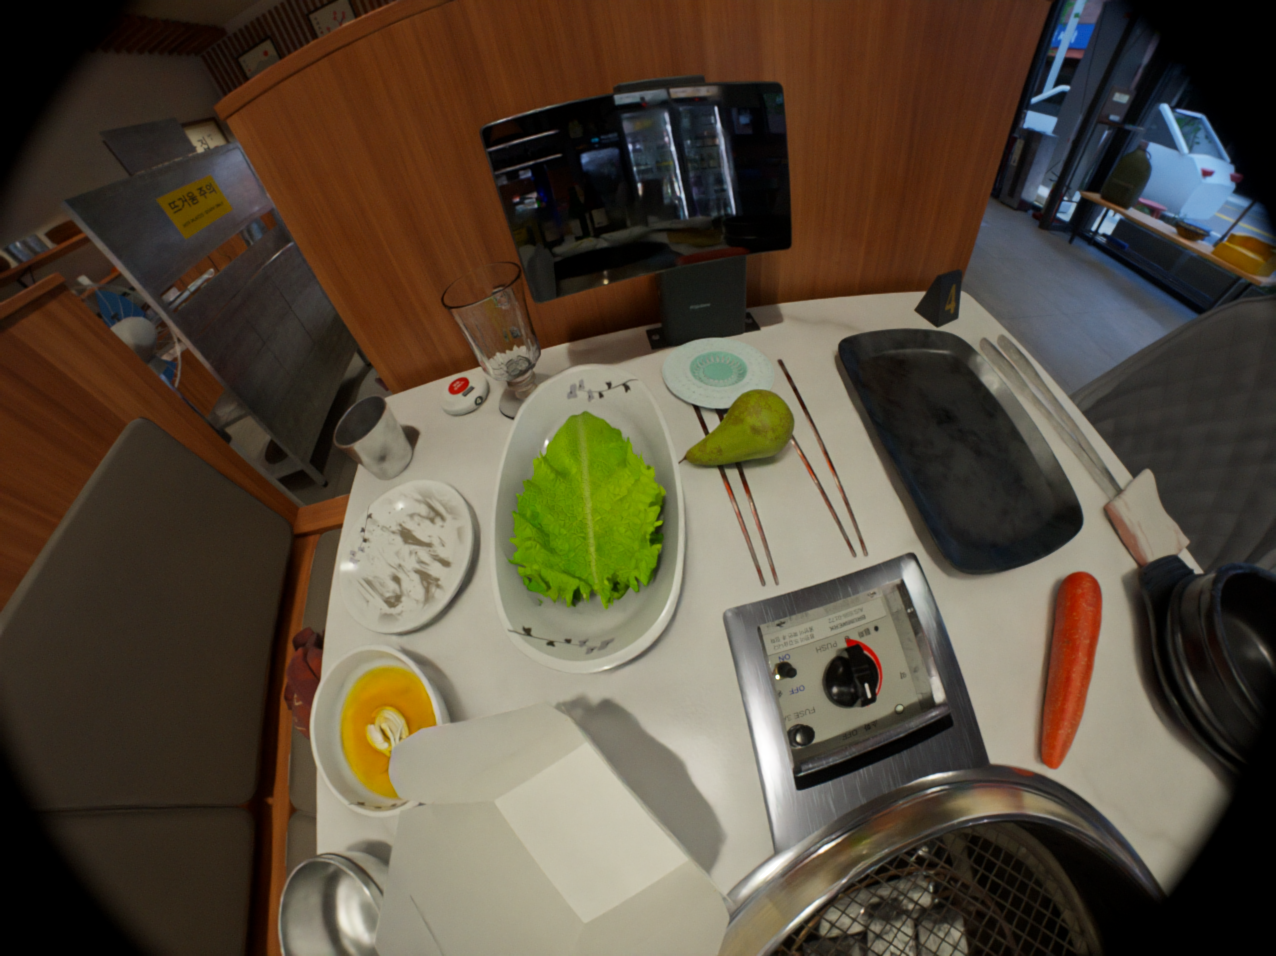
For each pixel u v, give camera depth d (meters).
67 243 0.991
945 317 0.419
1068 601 0.193
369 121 0.252
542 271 0.319
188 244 0.756
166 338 0.875
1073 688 0.157
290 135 0.233
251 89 0.187
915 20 0.206
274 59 1.917
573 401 0.396
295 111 0.218
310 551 0.743
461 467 0.405
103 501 0.314
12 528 0.201
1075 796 0.133
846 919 0.185
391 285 0.403
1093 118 1.318
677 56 0.256
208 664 0.415
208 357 0.876
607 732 0.246
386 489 0.406
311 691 0.452
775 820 0.188
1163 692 0.144
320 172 0.274
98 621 0.271
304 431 1.375
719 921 0.110
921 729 0.234
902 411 0.352
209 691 0.397
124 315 0.533
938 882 0.253
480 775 0.186
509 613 0.268
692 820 0.201
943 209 0.386
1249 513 0.248
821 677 0.275
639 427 0.372
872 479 0.323
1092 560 0.223
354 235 0.341
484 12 0.200
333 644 0.306
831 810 0.184
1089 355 1.240
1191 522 0.329
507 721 0.176
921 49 0.228
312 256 0.342
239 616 0.508
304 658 0.497
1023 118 1.851
